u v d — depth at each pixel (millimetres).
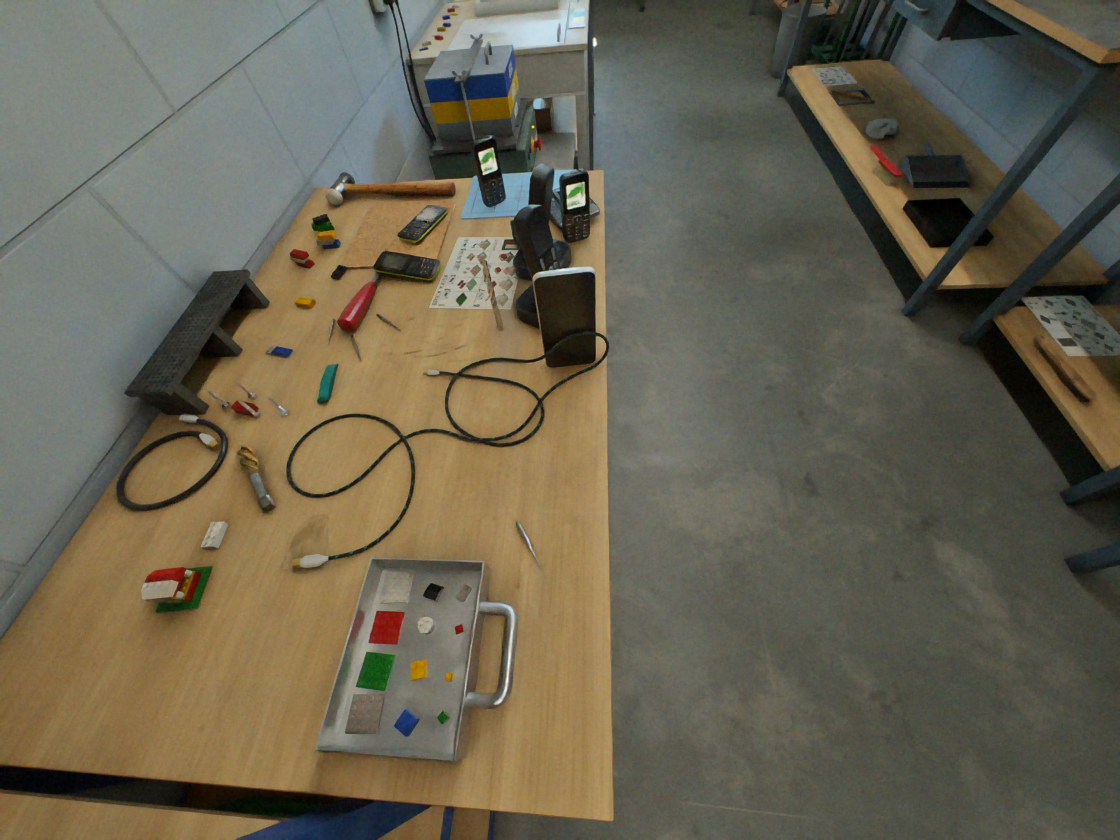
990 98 2173
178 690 442
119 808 391
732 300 1943
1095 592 1180
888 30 2862
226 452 609
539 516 515
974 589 1209
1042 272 1406
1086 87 1131
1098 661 1094
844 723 1068
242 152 822
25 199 511
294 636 462
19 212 505
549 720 401
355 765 394
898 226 1887
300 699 428
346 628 462
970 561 1250
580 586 466
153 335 657
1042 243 1748
